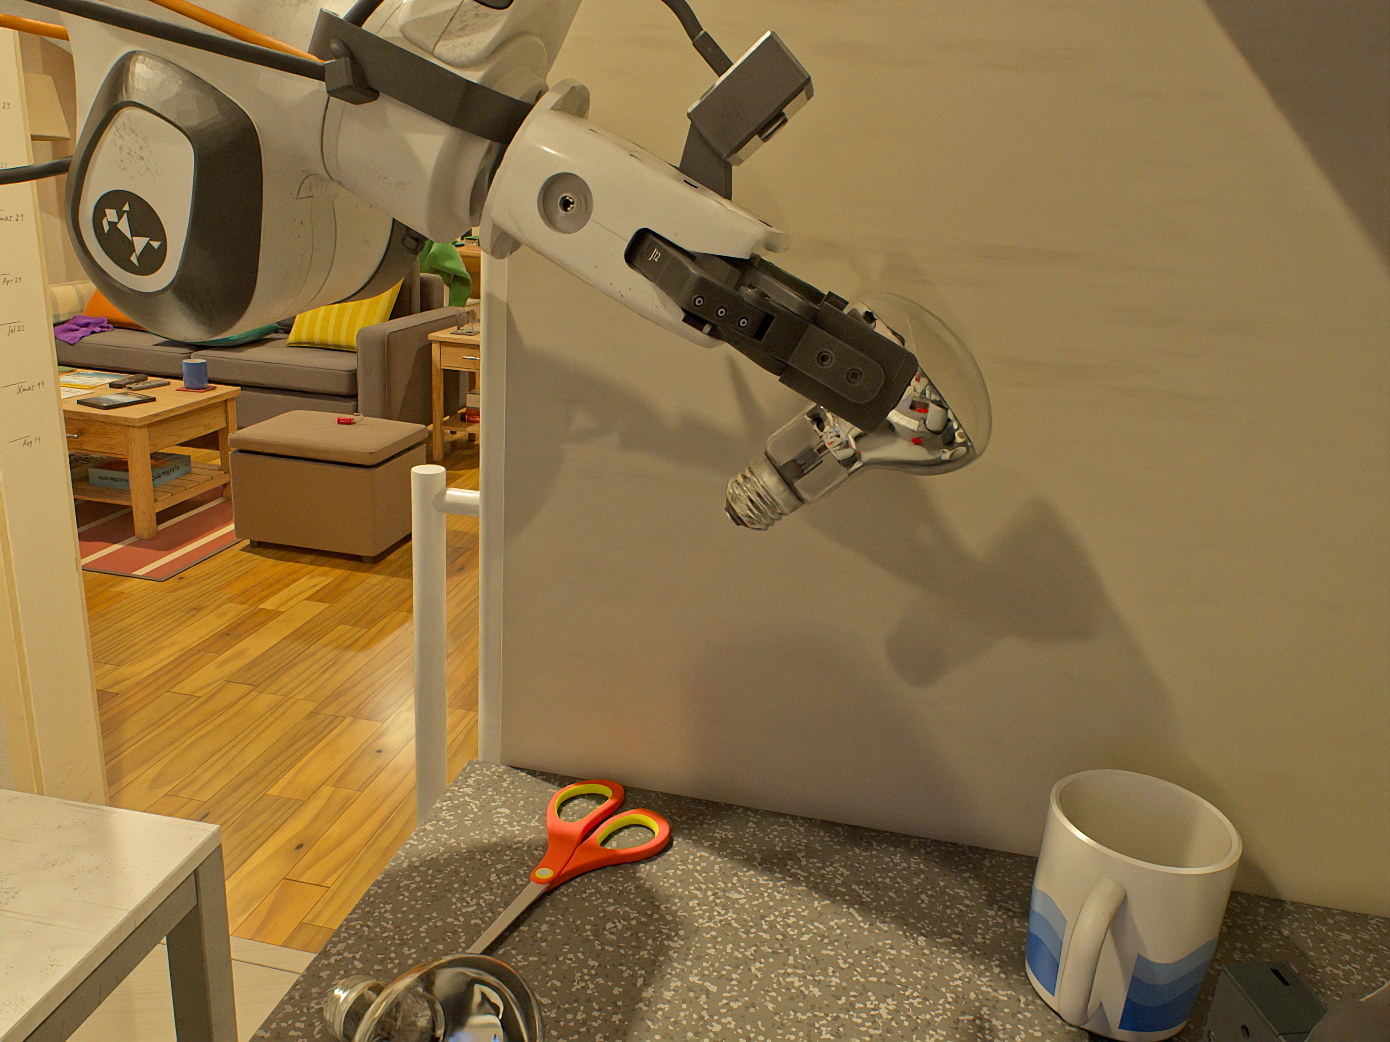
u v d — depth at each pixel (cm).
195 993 84.0
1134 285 51.6
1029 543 56.3
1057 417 54.2
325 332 452.3
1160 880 45.1
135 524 349.0
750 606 60.6
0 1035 62.3
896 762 61.6
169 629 288.8
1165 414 53.1
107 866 77.2
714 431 58.0
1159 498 54.3
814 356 37.1
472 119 38.0
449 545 365.3
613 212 37.2
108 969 71.3
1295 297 50.4
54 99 476.4
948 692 59.7
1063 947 48.4
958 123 51.1
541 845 59.4
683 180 37.9
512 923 53.2
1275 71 47.9
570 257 38.1
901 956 52.8
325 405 434.5
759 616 60.7
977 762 60.6
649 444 59.0
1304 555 53.7
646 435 58.9
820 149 52.7
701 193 37.3
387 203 40.8
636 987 49.6
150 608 300.8
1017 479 55.5
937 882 58.6
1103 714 58.3
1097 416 53.8
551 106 38.7
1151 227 50.7
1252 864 59.1
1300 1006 36.3
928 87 50.9
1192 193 50.0
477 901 54.6
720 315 34.8
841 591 59.2
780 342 36.6
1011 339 53.5
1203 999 51.3
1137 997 47.1
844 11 50.7
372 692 262.9
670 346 57.1
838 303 45.5
